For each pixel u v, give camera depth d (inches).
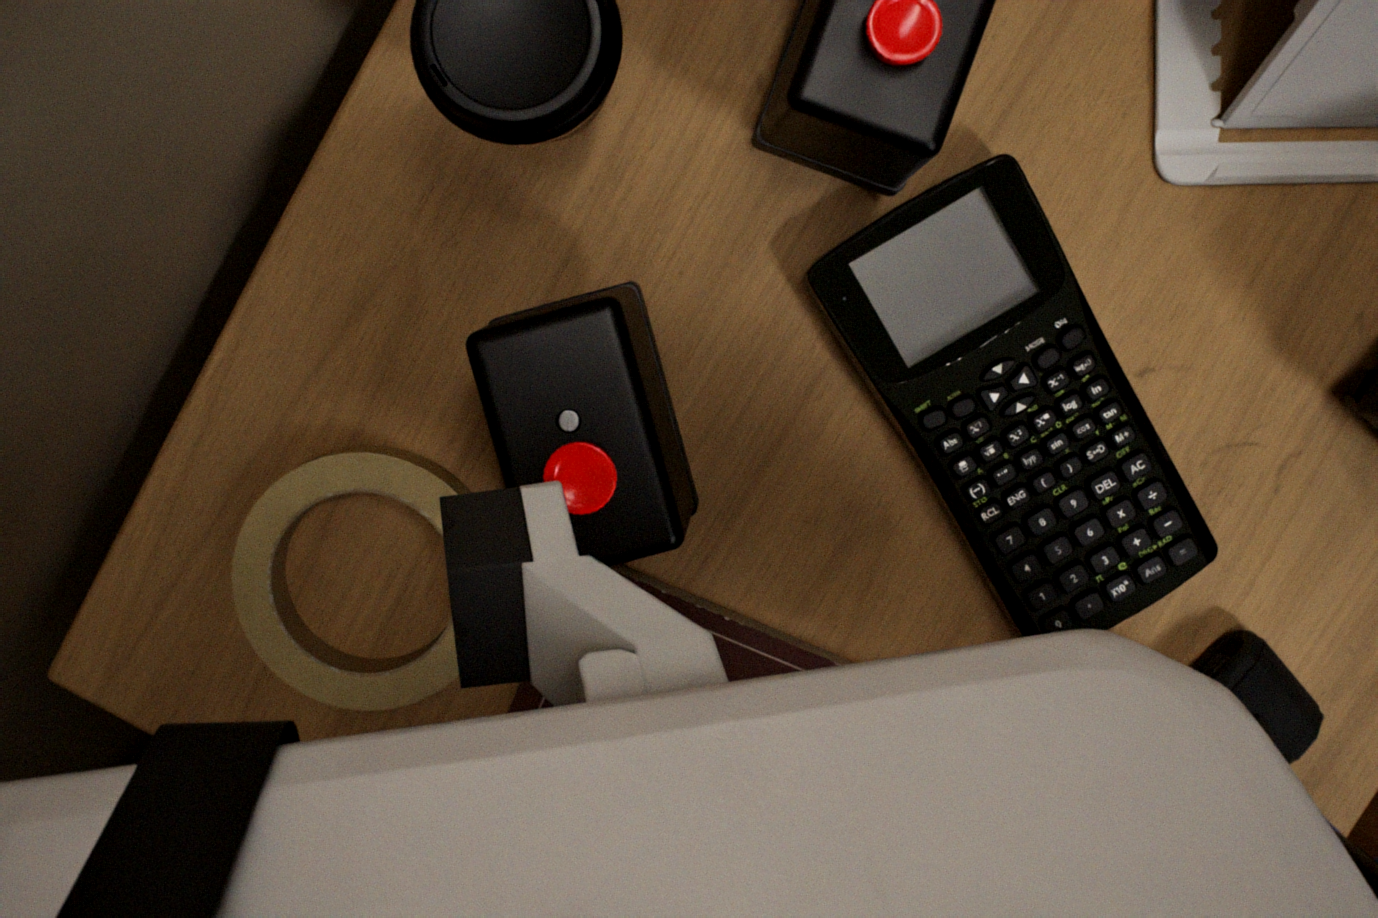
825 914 3.59
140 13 13.64
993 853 3.78
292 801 3.88
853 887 3.67
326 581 20.24
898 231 18.79
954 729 4.20
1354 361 19.99
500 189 19.50
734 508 20.17
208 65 15.98
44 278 14.83
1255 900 3.64
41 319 15.32
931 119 14.55
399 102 19.31
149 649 20.34
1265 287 19.83
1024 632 19.62
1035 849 3.79
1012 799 3.95
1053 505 19.33
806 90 14.49
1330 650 20.59
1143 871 3.73
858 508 20.19
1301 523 20.31
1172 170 19.39
